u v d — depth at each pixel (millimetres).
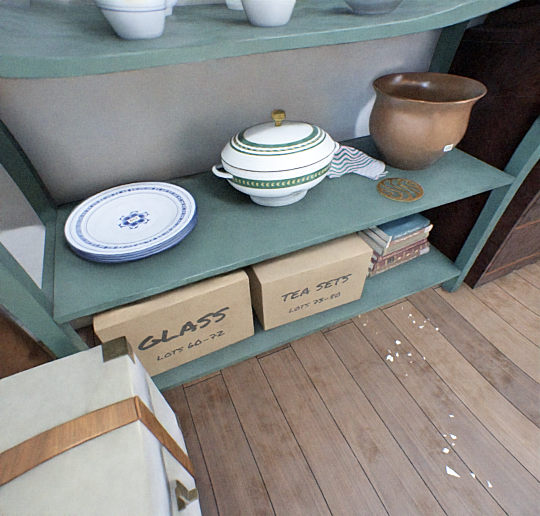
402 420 881
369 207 767
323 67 882
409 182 835
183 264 644
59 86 684
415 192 802
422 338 1065
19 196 793
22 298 503
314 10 562
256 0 430
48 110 703
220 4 658
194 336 833
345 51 876
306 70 870
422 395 929
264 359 1026
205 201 803
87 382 532
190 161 911
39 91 679
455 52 936
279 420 892
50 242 733
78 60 343
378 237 1037
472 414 887
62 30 433
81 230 672
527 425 874
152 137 828
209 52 385
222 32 432
